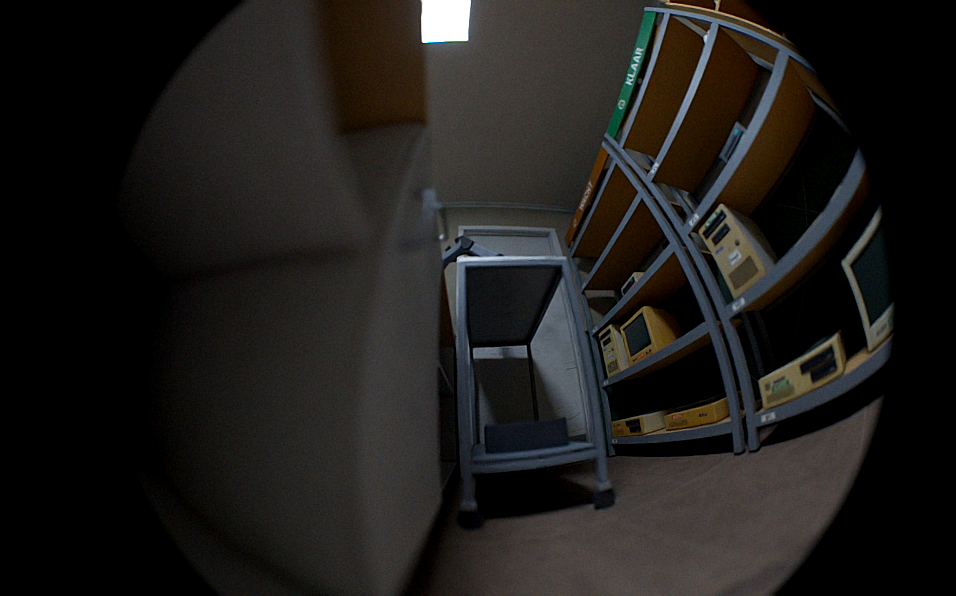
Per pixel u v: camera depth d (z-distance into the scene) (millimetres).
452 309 1882
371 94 353
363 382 194
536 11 787
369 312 226
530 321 1435
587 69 1204
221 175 109
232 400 148
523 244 2340
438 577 252
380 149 366
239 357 171
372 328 220
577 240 1971
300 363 182
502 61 1193
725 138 661
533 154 1982
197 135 56
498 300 1196
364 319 222
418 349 436
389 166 334
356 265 237
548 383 1726
